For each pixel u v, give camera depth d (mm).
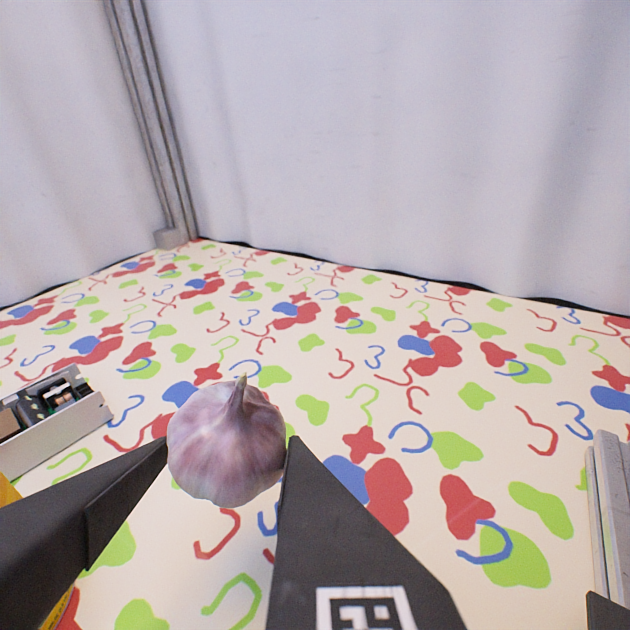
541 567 199
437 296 474
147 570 209
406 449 271
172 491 252
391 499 238
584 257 412
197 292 528
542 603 185
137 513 240
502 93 383
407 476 251
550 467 251
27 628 83
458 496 237
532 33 343
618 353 352
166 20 549
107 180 610
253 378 352
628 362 340
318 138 509
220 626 185
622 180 360
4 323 481
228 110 570
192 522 232
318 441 282
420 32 390
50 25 497
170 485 256
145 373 369
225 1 488
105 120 580
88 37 535
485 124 404
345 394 326
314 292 505
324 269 573
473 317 424
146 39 568
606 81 335
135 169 642
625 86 332
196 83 585
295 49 469
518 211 413
